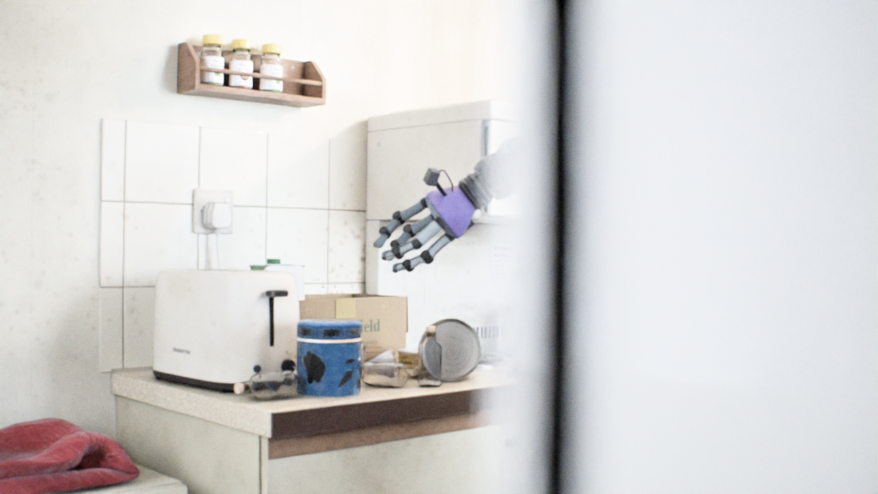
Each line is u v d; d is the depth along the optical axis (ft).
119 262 5.957
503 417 0.475
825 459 0.356
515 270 0.470
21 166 5.559
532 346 0.462
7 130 5.498
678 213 0.404
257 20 6.609
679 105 0.404
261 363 5.284
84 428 5.831
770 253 0.374
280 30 6.734
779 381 0.370
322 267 6.972
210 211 6.251
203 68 6.081
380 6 7.314
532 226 0.462
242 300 5.225
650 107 0.414
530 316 0.463
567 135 0.447
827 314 0.356
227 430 5.005
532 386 0.462
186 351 5.412
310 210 6.898
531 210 0.463
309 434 4.909
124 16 5.967
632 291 0.421
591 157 0.437
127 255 5.991
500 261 0.477
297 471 4.871
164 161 6.149
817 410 0.359
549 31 0.455
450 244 7.556
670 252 0.407
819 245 0.359
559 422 0.450
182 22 6.235
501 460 0.476
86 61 5.811
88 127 5.830
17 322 5.554
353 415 4.976
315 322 5.159
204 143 6.336
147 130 6.067
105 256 5.895
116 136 5.930
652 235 0.414
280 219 6.734
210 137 6.365
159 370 5.618
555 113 0.452
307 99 6.598
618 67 0.426
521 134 0.467
